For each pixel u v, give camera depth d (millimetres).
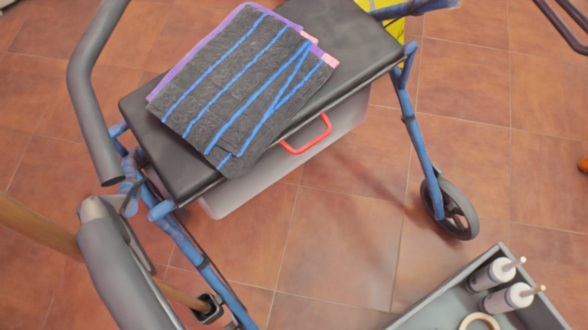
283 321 1122
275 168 864
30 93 1474
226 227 1238
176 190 637
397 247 1193
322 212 1246
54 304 1156
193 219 1252
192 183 642
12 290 1175
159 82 721
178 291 681
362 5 1173
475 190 1253
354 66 717
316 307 1134
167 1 1625
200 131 636
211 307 867
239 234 1228
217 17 1576
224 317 1131
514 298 882
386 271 1166
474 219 1039
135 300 291
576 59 1438
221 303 868
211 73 673
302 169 1306
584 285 1116
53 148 1373
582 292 1108
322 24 758
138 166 1087
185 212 1147
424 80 1422
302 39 690
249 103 653
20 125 1418
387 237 1207
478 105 1374
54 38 1579
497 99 1381
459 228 1126
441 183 1073
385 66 731
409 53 788
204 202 789
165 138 675
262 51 687
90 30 550
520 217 1210
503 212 1220
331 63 712
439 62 1451
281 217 1245
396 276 1159
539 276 1135
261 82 665
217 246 1216
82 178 1322
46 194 1303
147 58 1510
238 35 700
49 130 1403
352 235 1214
